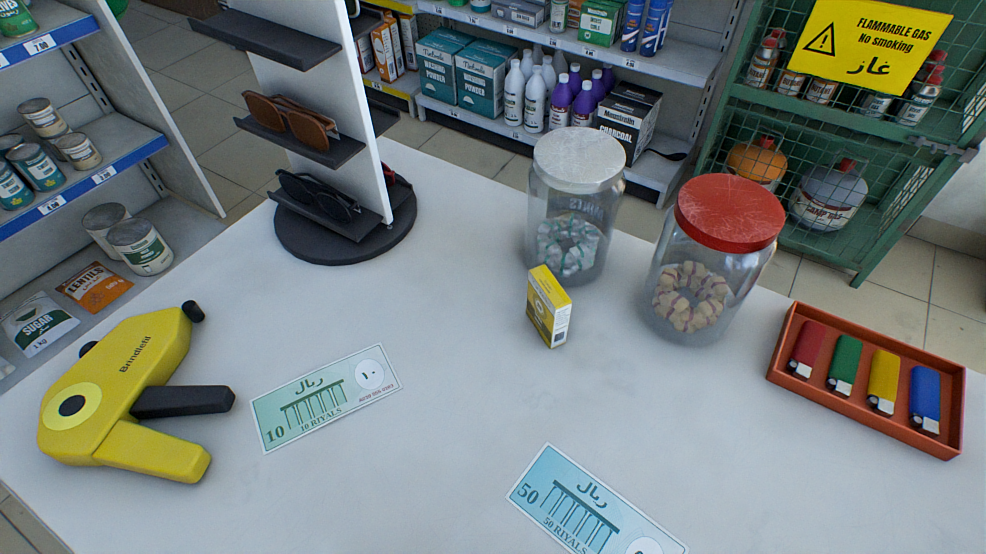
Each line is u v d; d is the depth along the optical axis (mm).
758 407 551
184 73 2795
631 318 626
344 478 507
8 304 1631
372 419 546
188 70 2815
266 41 517
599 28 1828
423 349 600
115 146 1565
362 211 693
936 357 564
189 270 682
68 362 595
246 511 489
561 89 1982
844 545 466
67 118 1594
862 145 1502
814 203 1768
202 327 624
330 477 508
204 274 677
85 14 1336
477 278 668
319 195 664
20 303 1633
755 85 1581
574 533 472
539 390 565
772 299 642
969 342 1670
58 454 494
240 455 523
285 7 520
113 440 504
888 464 512
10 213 1380
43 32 1264
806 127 1550
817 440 527
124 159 1534
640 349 598
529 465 513
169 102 2615
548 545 468
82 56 1552
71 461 505
